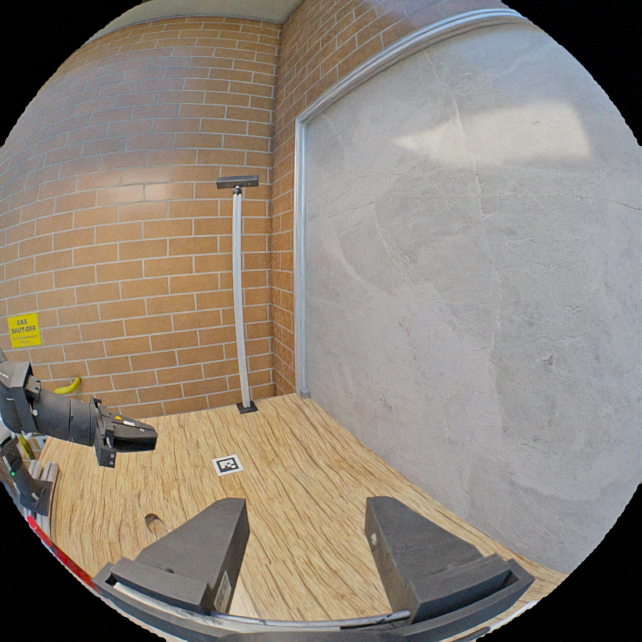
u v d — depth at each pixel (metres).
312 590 0.291
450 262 0.440
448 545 0.077
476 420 0.410
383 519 0.104
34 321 0.810
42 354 0.851
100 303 0.999
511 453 0.342
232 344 1.359
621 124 0.091
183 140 1.036
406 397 0.563
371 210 0.601
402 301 0.554
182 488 0.503
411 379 0.548
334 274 0.766
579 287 0.249
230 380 1.384
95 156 0.833
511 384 0.352
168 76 0.884
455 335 0.446
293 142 1.049
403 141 0.481
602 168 0.175
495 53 0.238
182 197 1.105
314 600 0.270
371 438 0.682
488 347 0.389
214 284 1.263
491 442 0.379
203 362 1.298
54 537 0.182
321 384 0.896
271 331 1.450
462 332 0.433
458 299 0.434
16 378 0.162
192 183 1.112
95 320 0.996
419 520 0.100
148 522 0.377
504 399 0.362
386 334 0.606
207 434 0.727
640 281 0.159
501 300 0.362
